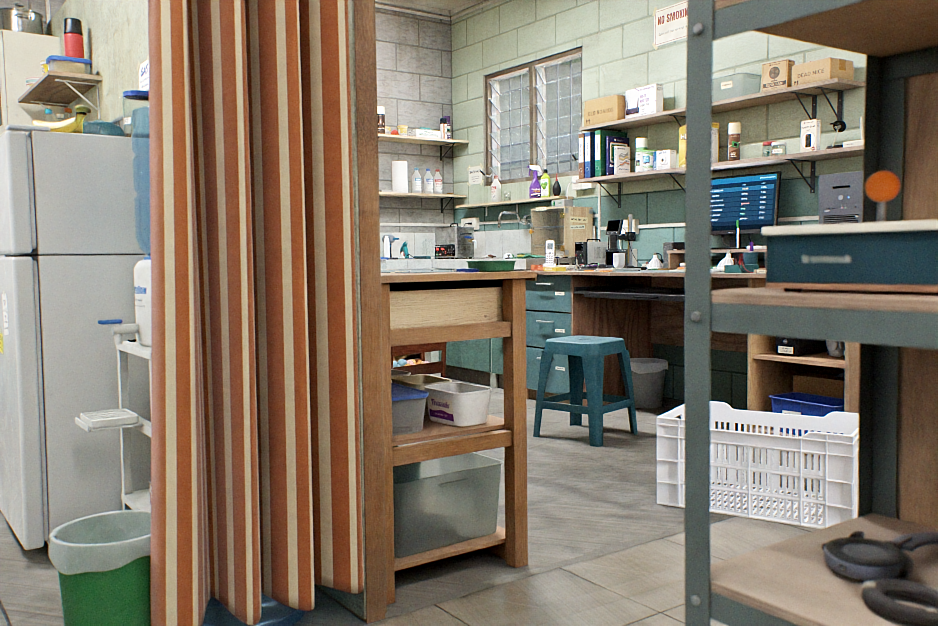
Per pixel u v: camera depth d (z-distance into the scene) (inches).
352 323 71.89
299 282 68.51
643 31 196.69
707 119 37.61
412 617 79.34
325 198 72.15
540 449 146.33
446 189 260.31
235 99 65.37
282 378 70.16
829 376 148.25
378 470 78.01
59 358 95.72
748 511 107.75
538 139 231.57
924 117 45.70
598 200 210.37
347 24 70.06
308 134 72.85
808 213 164.98
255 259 72.08
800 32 41.24
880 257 33.68
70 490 97.03
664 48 191.98
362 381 76.66
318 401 74.36
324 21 70.78
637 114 191.75
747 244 176.43
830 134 160.70
